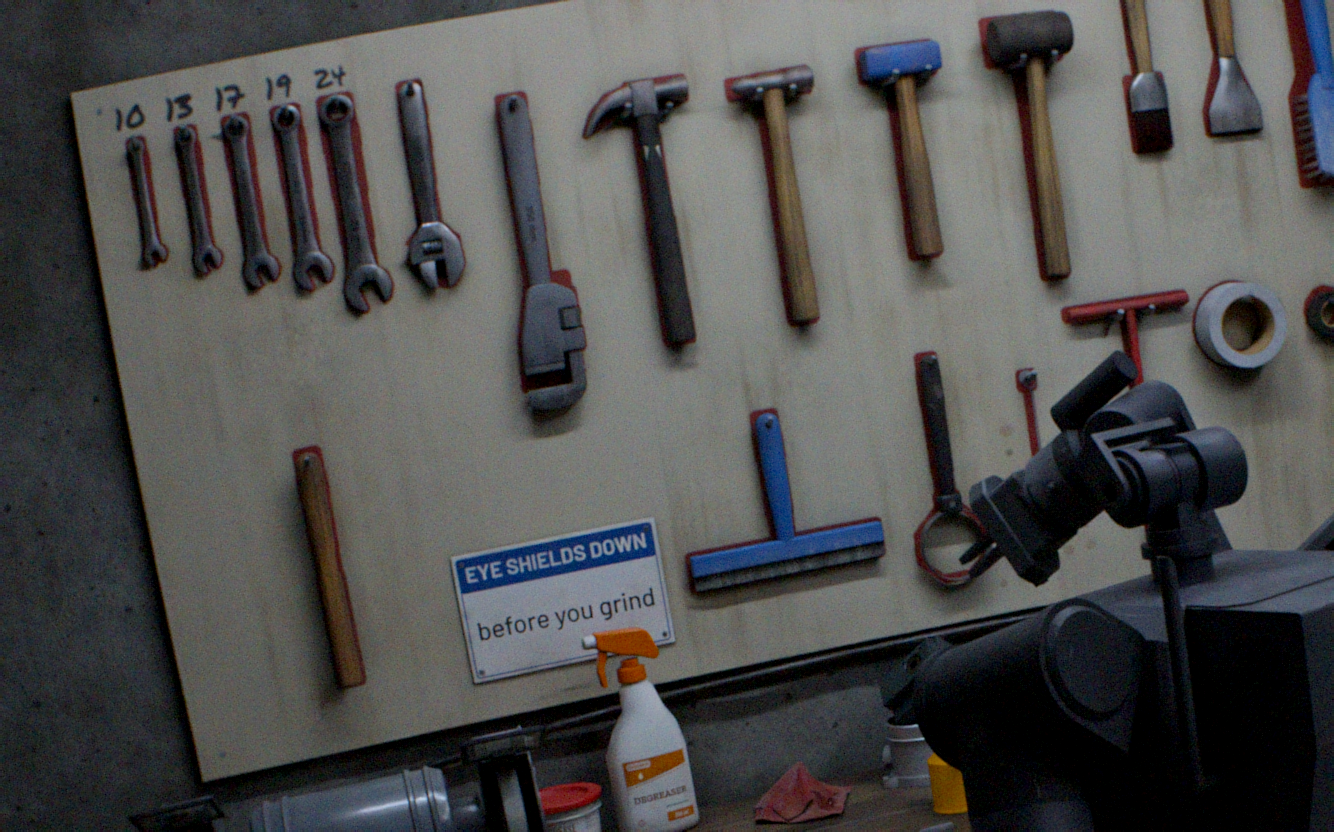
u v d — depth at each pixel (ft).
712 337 8.650
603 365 8.556
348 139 8.037
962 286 8.883
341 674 8.406
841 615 9.059
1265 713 5.147
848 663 9.182
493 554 8.592
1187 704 5.170
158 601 8.333
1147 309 9.042
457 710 8.704
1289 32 9.011
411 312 8.298
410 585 8.540
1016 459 9.115
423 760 8.776
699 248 8.553
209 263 8.033
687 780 8.730
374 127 8.090
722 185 8.520
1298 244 9.243
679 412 8.683
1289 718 5.090
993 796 5.082
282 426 8.257
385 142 8.116
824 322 8.761
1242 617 5.114
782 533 8.838
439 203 8.228
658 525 8.763
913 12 8.563
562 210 8.369
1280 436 9.419
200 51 7.889
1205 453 5.550
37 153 7.801
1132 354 9.088
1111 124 8.896
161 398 8.099
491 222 8.303
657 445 8.689
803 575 8.976
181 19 7.838
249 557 8.335
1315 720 5.036
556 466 8.595
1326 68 8.881
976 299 8.912
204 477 8.216
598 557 8.712
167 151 7.886
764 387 8.755
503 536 8.600
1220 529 6.906
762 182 8.561
